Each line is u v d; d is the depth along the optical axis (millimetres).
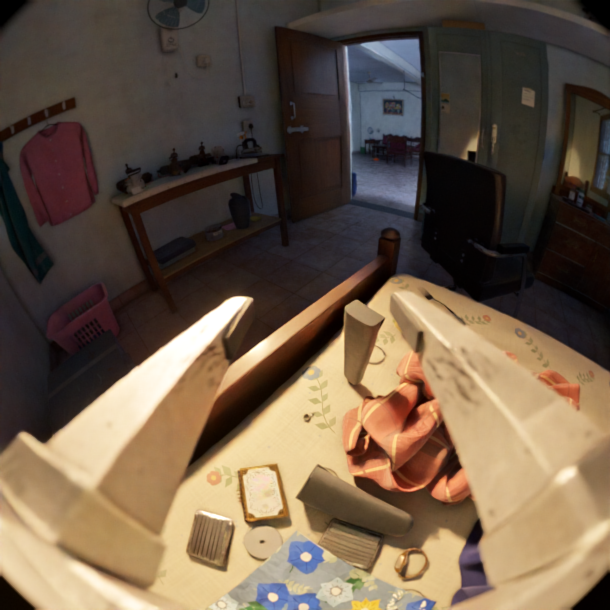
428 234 1133
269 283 1699
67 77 589
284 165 2347
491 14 558
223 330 73
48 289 1090
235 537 251
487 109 1078
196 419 51
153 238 1651
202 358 58
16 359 641
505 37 597
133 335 1360
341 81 2014
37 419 585
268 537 251
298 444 384
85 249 1248
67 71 561
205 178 1335
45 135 681
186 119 1412
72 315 1245
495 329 540
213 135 1646
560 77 639
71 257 1178
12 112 412
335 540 241
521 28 527
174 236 1787
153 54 925
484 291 818
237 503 299
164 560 198
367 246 2045
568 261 1210
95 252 1317
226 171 1422
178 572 186
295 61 1592
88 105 824
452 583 146
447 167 793
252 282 1724
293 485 325
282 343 505
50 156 773
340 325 689
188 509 282
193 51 1110
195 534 242
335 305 618
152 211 1558
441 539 215
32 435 483
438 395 54
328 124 2219
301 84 1775
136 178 1026
